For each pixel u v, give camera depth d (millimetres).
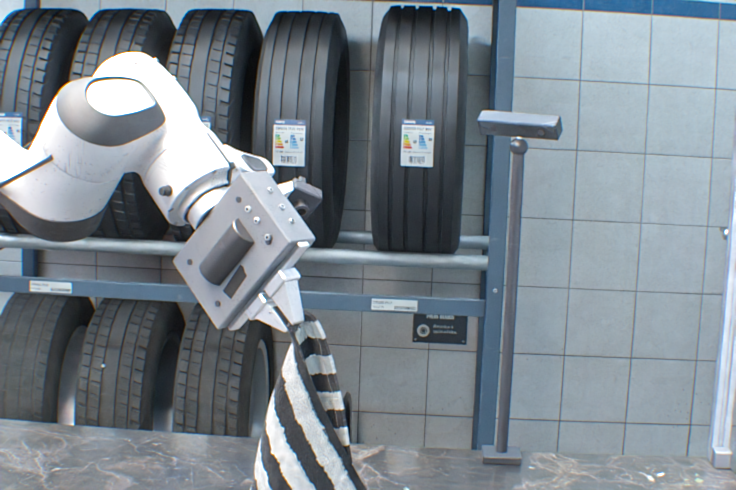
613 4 3657
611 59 3683
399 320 3844
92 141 1219
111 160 1241
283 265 1243
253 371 3722
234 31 3226
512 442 3882
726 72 3666
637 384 3830
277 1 3718
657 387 3827
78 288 3221
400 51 3139
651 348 3810
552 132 1904
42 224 1286
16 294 3506
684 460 2025
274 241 1231
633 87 3692
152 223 3351
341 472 1252
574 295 3799
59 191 1259
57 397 3356
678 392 3826
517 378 3850
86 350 3332
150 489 1823
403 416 3890
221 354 3321
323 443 1243
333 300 3184
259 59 3207
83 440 2023
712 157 3710
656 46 3668
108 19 3286
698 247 3753
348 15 3712
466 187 3769
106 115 1223
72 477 1851
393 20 3219
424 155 3097
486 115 1951
